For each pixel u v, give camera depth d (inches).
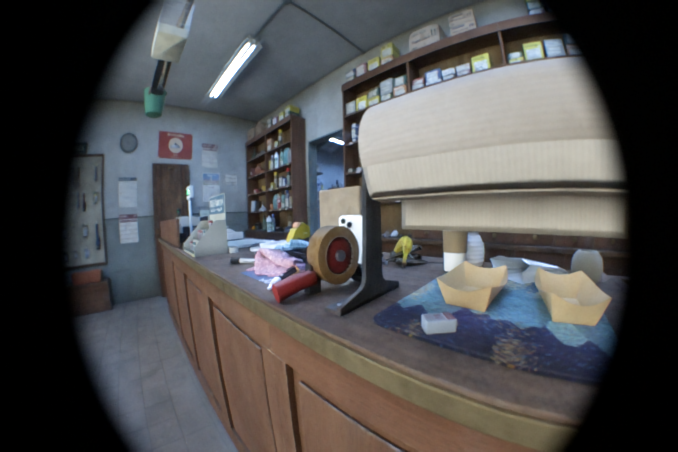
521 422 5.95
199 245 39.30
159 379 56.22
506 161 9.04
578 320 9.84
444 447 8.88
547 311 12.44
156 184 123.98
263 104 150.32
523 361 8.35
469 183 10.60
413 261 28.03
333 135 124.78
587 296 11.82
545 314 12.11
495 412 6.60
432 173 11.58
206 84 114.58
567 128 6.87
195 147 144.01
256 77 116.88
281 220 161.59
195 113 141.32
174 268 64.14
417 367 9.26
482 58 60.98
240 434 33.00
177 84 107.25
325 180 240.44
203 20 68.86
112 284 107.02
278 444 21.31
